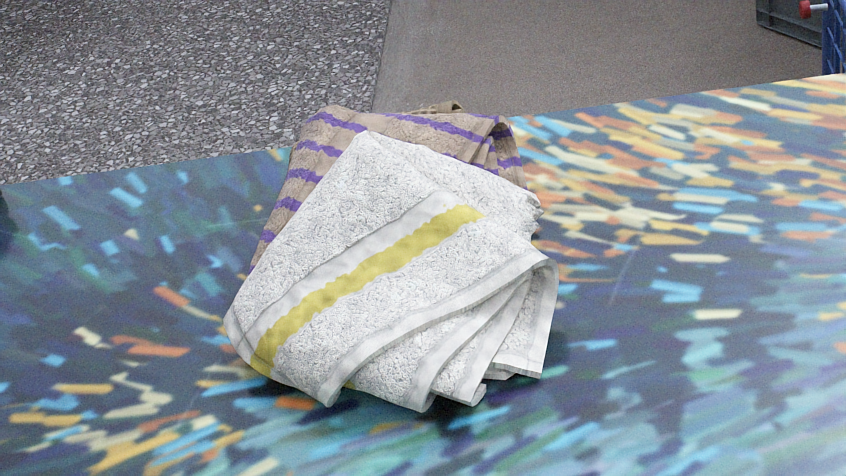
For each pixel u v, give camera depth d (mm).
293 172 706
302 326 614
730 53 2635
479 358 603
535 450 575
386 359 598
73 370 663
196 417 621
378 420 603
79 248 757
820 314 627
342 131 713
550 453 572
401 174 643
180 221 768
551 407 596
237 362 652
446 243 632
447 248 631
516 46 2778
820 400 578
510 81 2652
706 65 2606
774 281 652
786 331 620
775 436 564
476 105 2587
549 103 2557
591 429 581
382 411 608
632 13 2841
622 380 605
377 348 596
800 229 685
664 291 656
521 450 576
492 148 719
